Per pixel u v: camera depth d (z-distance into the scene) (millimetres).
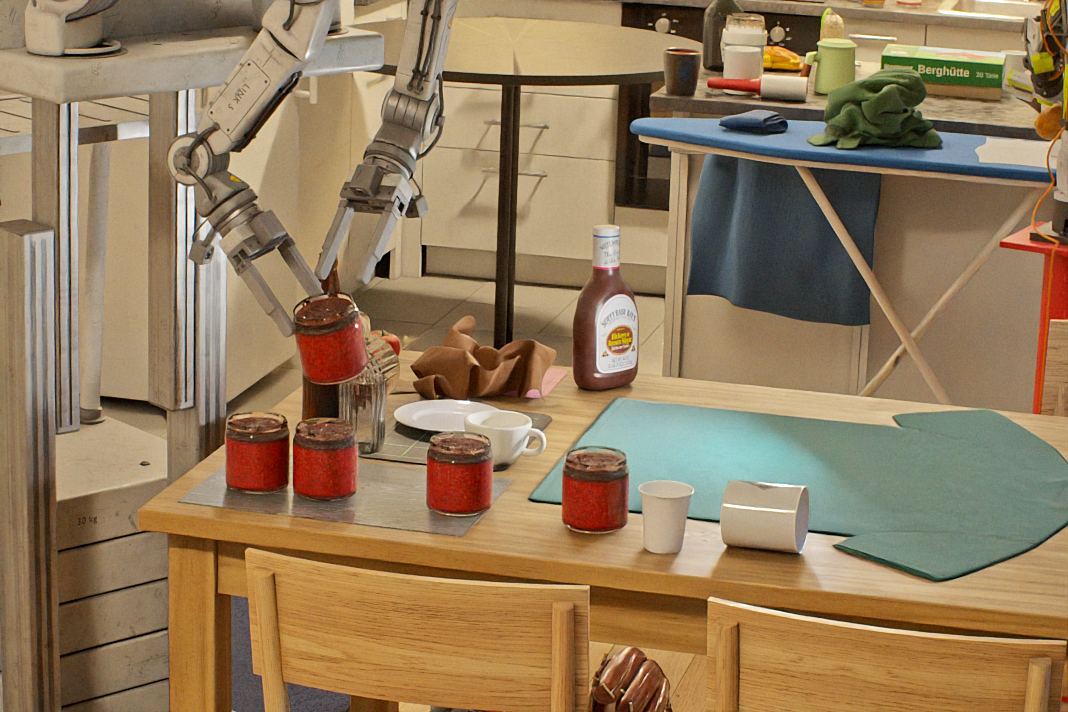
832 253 5705
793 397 3996
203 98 6307
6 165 6469
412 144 3393
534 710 2995
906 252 5919
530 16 7800
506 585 2932
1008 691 2826
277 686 3060
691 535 3343
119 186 6402
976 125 5621
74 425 3674
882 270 5943
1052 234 4826
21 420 3612
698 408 3903
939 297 5923
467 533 3321
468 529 3335
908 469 3635
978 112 5759
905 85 5390
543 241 7948
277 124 6658
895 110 5376
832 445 3737
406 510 3396
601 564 3224
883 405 3969
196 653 3425
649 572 3206
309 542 3313
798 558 3268
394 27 7202
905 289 5939
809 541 3334
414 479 3526
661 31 7666
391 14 7741
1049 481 3593
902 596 3142
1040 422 3906
